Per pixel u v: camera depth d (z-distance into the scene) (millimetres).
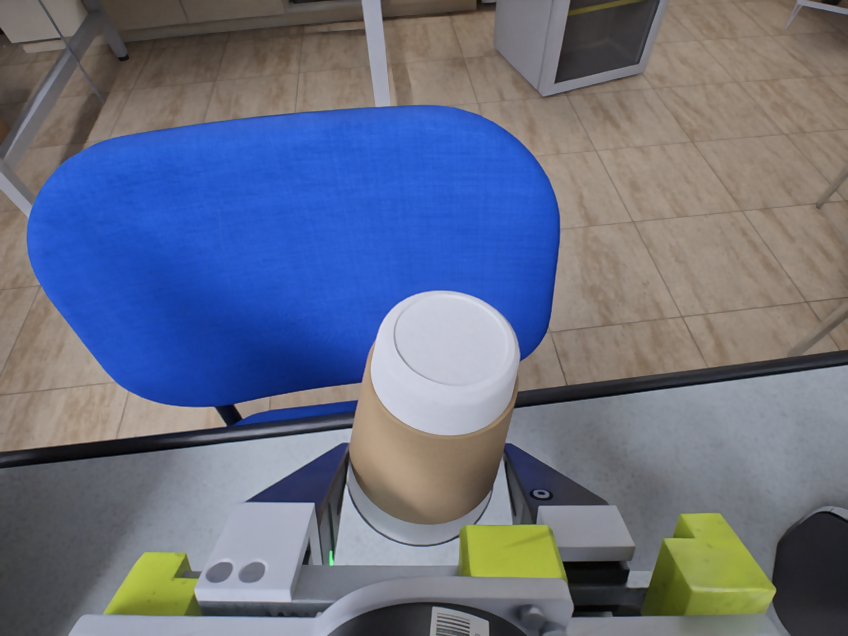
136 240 349
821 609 222
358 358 487
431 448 139
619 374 1142
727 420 305
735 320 1222
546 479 164
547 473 169
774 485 280
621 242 1389
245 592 108
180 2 2082
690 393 317
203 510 282
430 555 265
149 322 402
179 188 331
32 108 1504
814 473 284
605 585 125
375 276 407
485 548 108
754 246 1367
